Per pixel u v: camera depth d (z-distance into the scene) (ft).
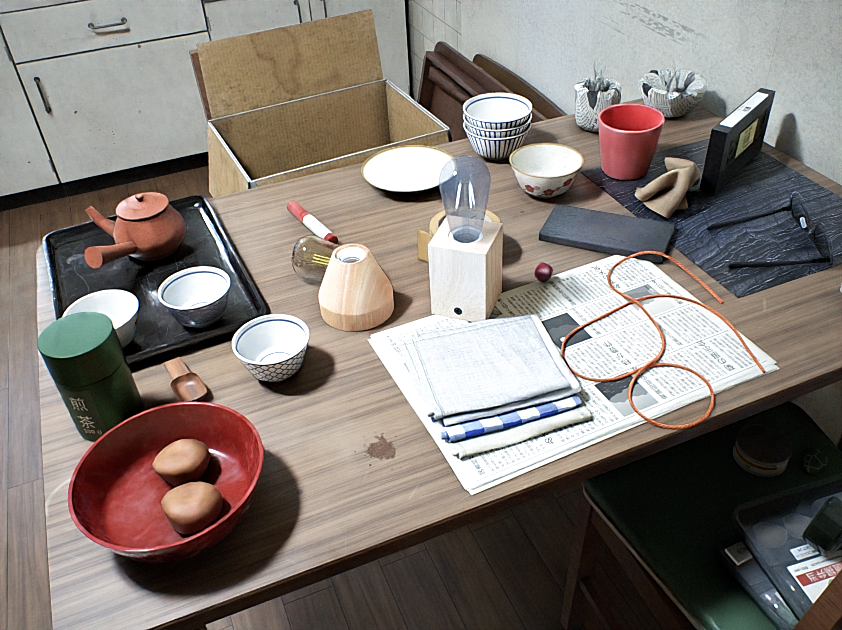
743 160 4.264
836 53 4.017
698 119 4.797
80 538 2.564
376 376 3.113
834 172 4.240
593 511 3.867
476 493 2.638
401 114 5.673
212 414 2.740
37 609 4.990
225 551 2.501
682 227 3.856
